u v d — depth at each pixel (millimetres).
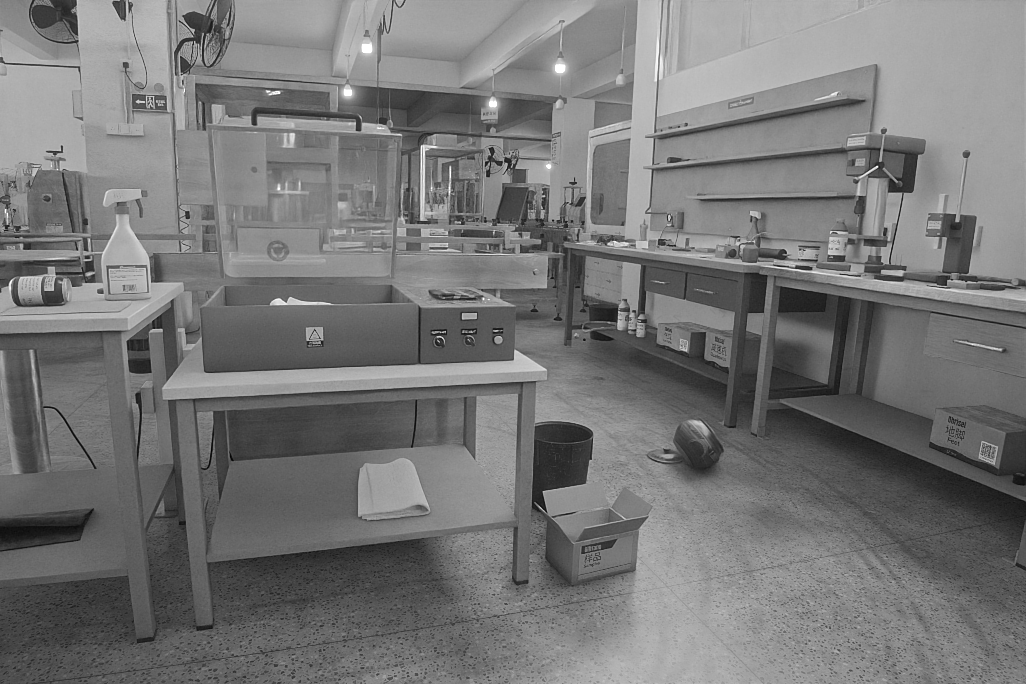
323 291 1995
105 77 4717
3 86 9045
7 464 2345
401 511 1736
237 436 2271
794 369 3779
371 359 1632
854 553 1995
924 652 1516
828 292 2642
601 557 1813
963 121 2719
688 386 4013
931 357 2921
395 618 1616
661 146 4998
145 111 4848
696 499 2373
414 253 2547
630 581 1818
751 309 3169
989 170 2622
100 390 3515
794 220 3673
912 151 2782
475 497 1874
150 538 1954
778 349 3904
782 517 2239
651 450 2854
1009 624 1623
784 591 1779
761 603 1720
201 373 1514
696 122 4545
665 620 1639
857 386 3234
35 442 2204
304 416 2331
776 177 3799
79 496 1773
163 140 4927
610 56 10146
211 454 2443
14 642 1441
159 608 1608
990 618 1651
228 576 1770
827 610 1690
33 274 2327
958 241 2416
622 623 1623
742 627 1614
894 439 2544
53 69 9205
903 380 3070
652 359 4766
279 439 2319
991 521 2224
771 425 3276
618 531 1806
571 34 9069
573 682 1407
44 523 1566
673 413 3438
